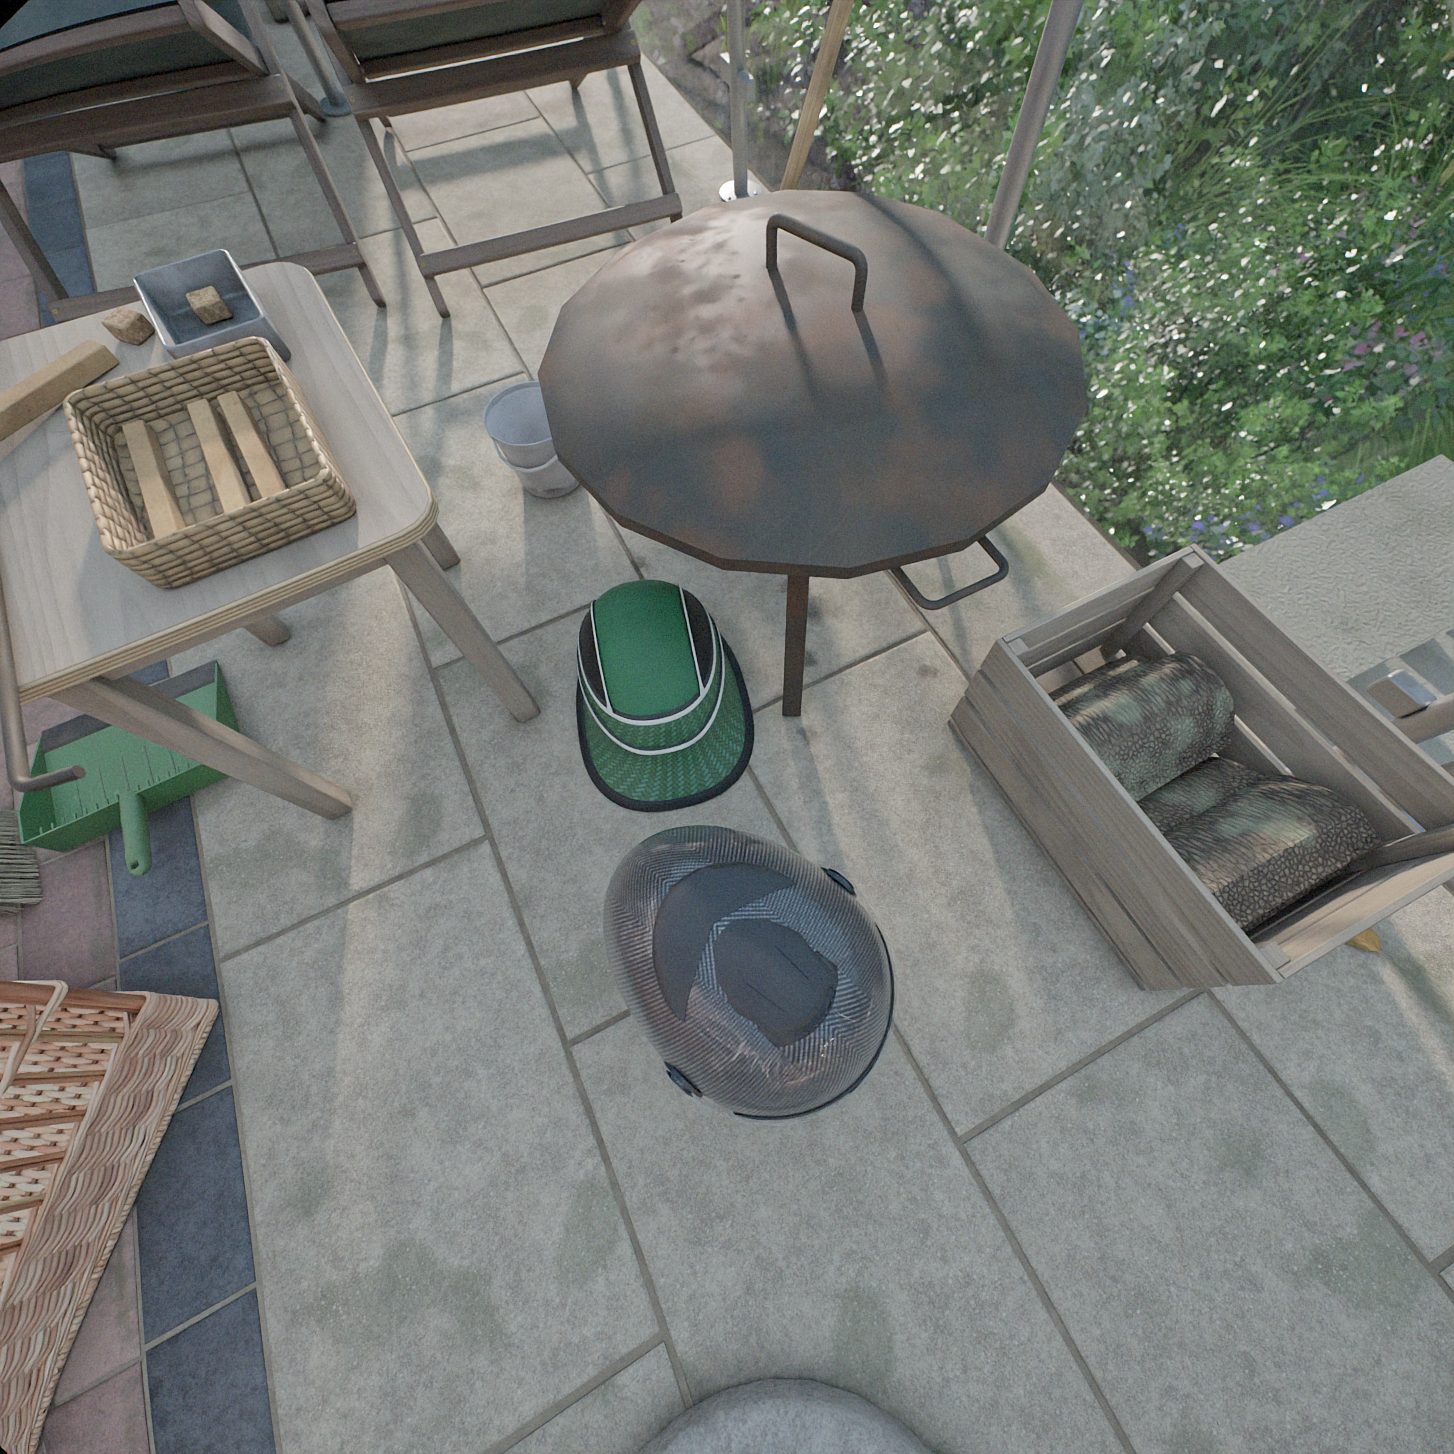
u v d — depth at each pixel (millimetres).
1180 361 2149
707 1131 718
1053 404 630
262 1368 650
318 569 534
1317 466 2262
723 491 580
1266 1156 699
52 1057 764
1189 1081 729
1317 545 1073
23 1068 756
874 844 851
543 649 992
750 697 948
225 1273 680
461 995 786
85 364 618
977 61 2183
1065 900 814
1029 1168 697
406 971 799
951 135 2442
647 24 3384
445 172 1557
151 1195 710
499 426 1063
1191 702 778
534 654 988
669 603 829
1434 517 1089
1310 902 728
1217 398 2184
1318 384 2334
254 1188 709
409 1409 633
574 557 1065
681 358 617
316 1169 715
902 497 576
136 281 631
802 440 579
